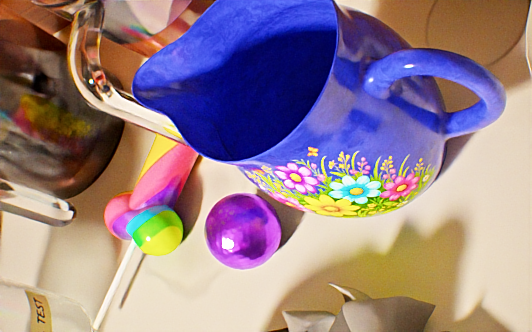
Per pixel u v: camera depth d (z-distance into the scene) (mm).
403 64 445
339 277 557
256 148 545
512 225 501
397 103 474
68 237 718
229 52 519
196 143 486
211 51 515
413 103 482
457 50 558
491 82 453
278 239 576
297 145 454
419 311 506
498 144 522
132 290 658
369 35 476
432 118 496
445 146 521
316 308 560
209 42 513
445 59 441
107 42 766
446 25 568
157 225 624
